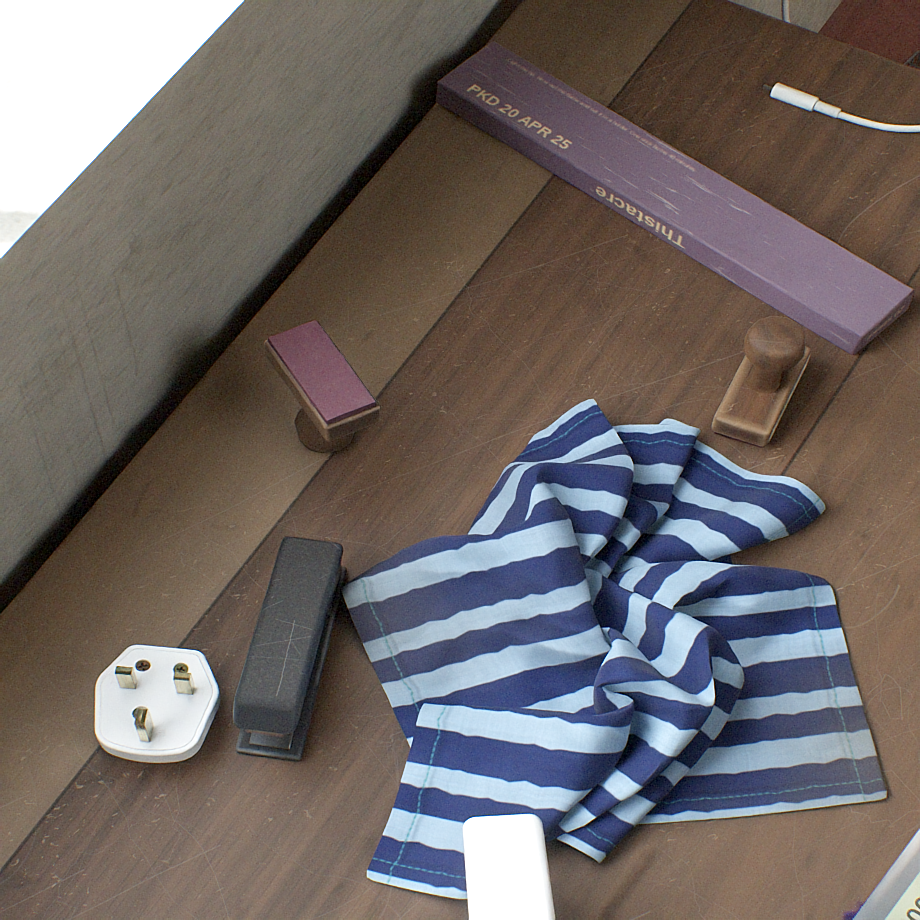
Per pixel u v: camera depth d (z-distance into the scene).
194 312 0.996
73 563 0.947
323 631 0.928
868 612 0.944
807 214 1.057
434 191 1.058
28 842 0.880
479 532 0.942
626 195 1.038
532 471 0.929
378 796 0.894
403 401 0.995
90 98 0.843
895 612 0.945
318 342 0.935
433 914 0.869
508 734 0.886
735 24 1.120
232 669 0.923
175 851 0.880
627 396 0.999
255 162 0.968
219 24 0.865
